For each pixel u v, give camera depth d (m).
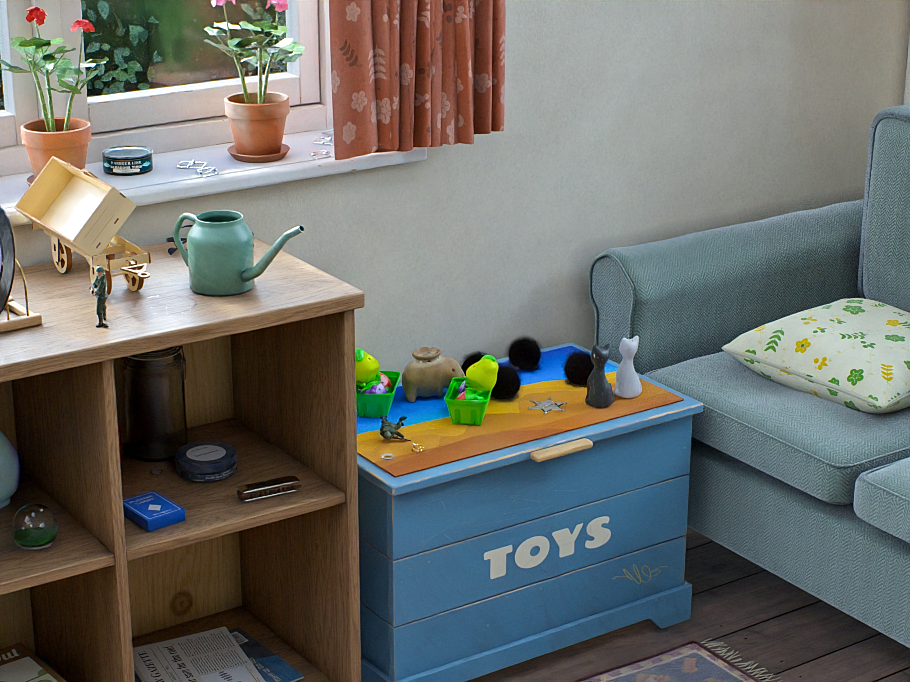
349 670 3.016
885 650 3.329
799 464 3.147
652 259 3.511
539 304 3.569
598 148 3.540
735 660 3.289
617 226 3.624
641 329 3.489
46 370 2.532
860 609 3.130
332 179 3.220
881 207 3.628
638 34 3.515
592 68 3.476
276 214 3.176
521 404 3.268
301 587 3.108
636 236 3.660
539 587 3.212
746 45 3.680
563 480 3.171
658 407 3.265
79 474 2.761
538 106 3.429
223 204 3.112
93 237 2.695
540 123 3.443
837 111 3.880
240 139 3.156
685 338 3.563
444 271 3.416
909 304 3.614
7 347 2.558
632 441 3.238
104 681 2.845
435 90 3.210
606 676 3.230
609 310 3.538
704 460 3.411
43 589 3.012
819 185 3.913
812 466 3.121
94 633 2.841
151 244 3.056
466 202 3.399
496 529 3.116
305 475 2.970
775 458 3.196
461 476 3.015
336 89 3.112
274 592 3.204
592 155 3.536
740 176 3.774
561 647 3.268
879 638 3.371
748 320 3.648
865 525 3.116
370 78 3.130
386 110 3.164
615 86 3.520
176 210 3.064
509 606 3.184
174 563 3.224
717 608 3.480
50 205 2.884
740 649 3.333
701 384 3.411
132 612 3.203
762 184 3.817
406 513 2.995
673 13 3.549
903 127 3.571
